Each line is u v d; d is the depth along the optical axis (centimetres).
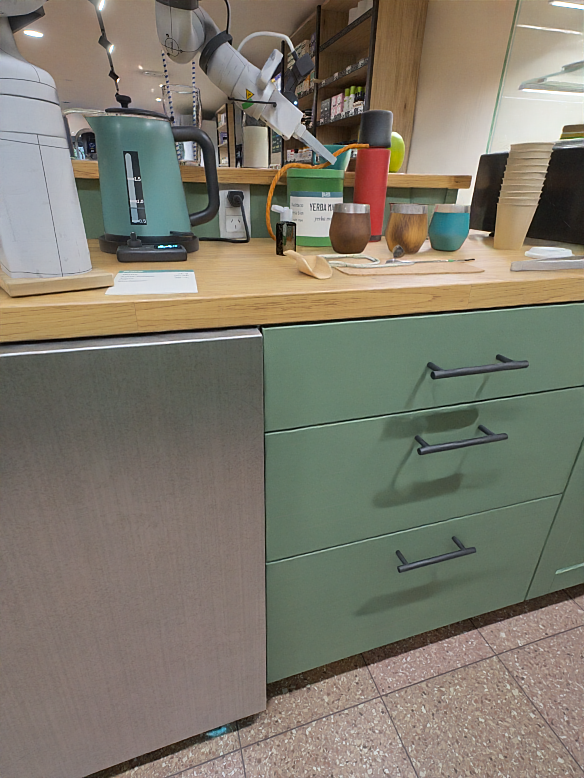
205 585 67.0
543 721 92.6
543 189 98.3
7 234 46.7
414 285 59.0
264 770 83.5
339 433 65.7
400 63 260.0
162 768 83.6
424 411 69.3
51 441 49.6
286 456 64.3
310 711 92.6
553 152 95.1
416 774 83.7
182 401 52.6
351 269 67.4
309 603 80.8
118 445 52.4
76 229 50.3
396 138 110.9
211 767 83.8
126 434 52.1
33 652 61.9
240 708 83.7
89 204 91.8
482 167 114.7
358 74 292.7
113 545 58.4
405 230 82.4
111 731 74.4
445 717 92.4
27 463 49.8
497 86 212.5
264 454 63.0
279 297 53.3
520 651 105.8
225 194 98.2
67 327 47.2
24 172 44.8
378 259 74.1
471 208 120.0
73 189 49.4
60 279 49.2
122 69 560.0
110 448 52.2
